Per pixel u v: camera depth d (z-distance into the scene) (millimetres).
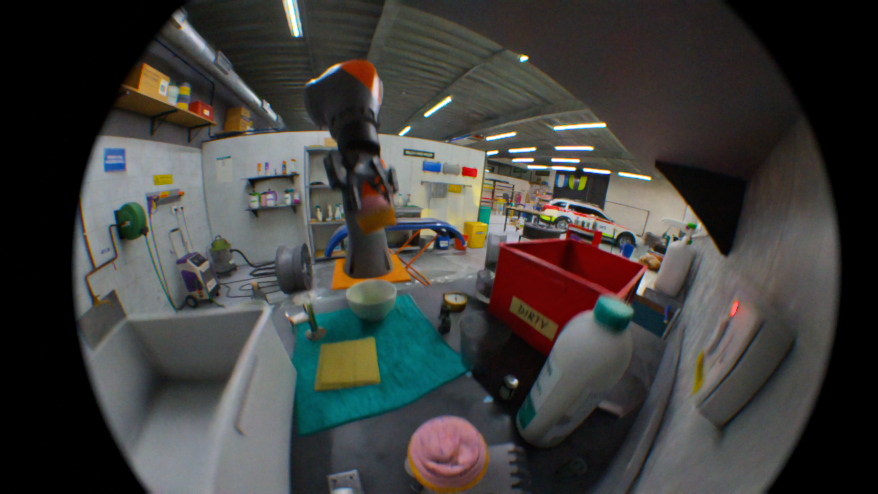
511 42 126
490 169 16560
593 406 166
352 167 268
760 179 96
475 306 575
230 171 1788
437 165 3480
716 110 83
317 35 1452
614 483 112
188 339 160
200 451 87
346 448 192
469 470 97
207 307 1332
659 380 265
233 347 209
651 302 692
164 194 833
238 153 1764
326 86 238
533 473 183
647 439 145
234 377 117
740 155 113
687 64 60
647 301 709
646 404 240
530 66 2430
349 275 802
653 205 7332
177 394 127
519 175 14933
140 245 602
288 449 157
